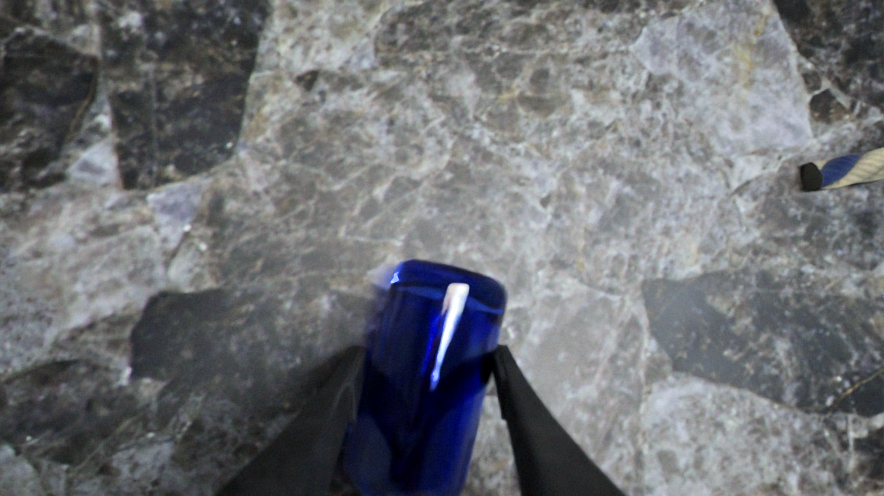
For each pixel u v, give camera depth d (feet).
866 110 0.711
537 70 0.675
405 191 0.645
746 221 0.683
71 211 0.608
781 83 0.704
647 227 0.670
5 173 0.606
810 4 0.717
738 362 0.665
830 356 0.676
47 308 0.597
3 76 0.615
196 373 0.604
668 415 0.650
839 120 0.706
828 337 0.678
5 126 0.610
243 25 0.645
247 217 0.625
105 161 0.616
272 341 0.615
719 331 0.666
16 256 0.599
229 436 0.602
